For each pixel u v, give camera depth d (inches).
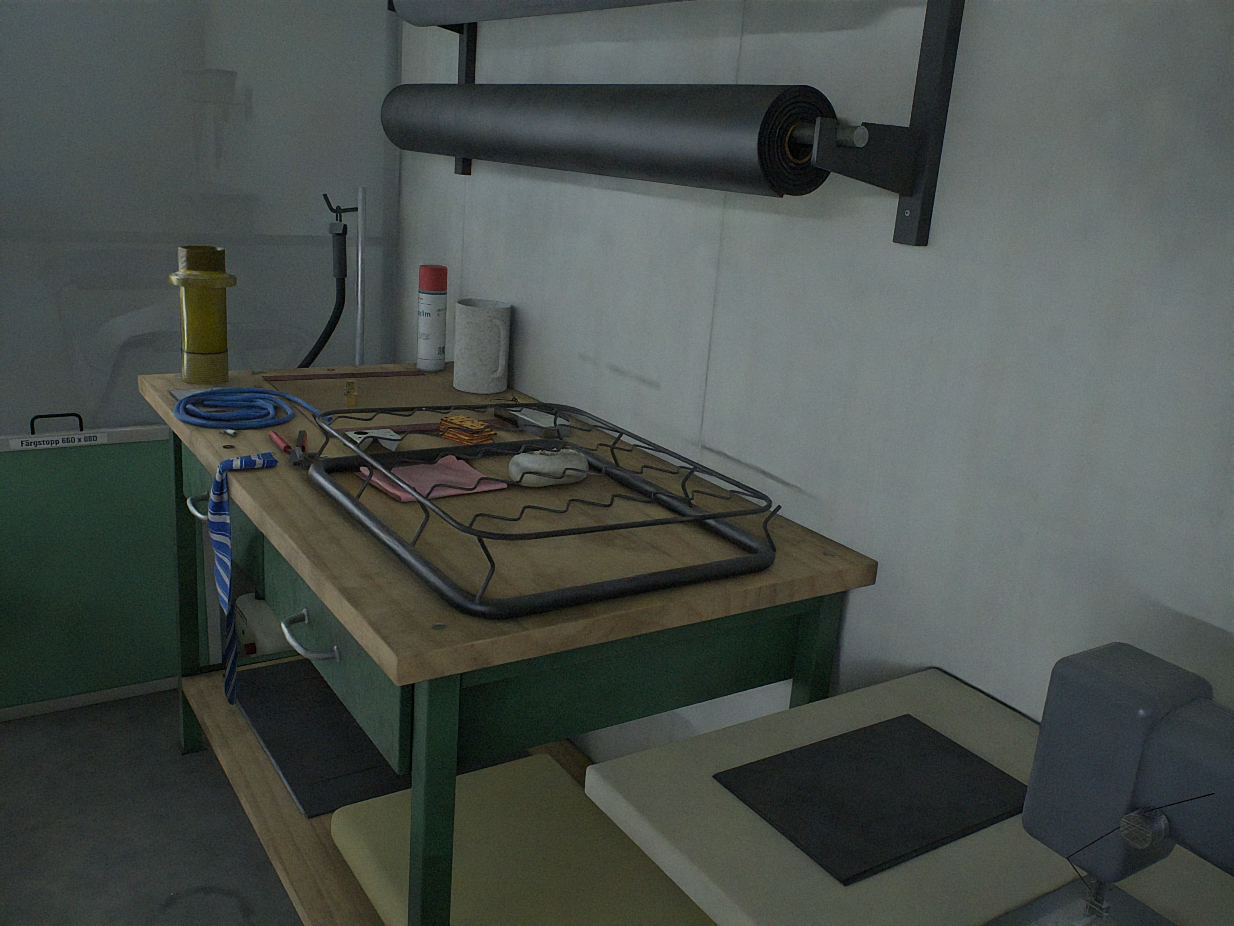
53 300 97.00
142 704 104.53
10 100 90.84
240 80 100.31
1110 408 48.36
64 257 96.54
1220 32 43.03
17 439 96.23
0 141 91.16
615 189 79.37
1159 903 39.96
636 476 69.55
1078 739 34.91
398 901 65.95
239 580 113.29
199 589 107.35
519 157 74.76
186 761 95.99
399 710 49.75
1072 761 35.17
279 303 107.71
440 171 103.79
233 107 100.66
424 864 50.60
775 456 67.31
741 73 66.82
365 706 53.56
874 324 59.56
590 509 65.45
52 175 94.21
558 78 84.58
